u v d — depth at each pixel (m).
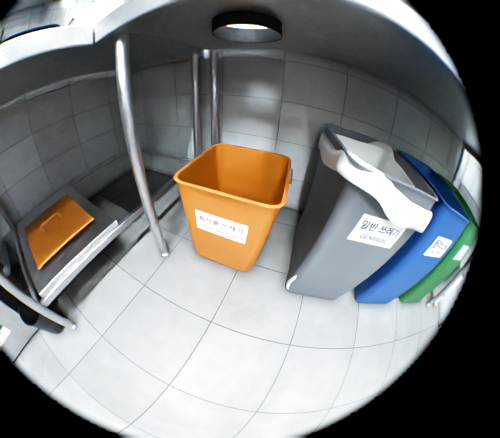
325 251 0.352
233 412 0.133
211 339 0.398
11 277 0.274
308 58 0.514
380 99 0.426
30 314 0.208
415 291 0.214
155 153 1.131
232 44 0.545
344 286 0.387
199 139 0.925
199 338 0.400
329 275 0.391
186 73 0.798
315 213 0.471
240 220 0.454
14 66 0.109
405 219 0.185
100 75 0.800
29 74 0.224
